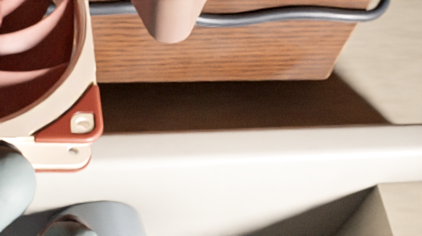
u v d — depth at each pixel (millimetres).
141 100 496
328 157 460
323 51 470
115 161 425
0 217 136
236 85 519
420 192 505
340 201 516
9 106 289
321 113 522
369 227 514
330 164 466
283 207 508
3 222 138
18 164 138
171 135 441
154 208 476
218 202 485
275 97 521
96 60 439
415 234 487
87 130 281
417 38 580
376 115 532
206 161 439
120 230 444
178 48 443
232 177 458
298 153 454
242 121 504
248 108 511
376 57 561
